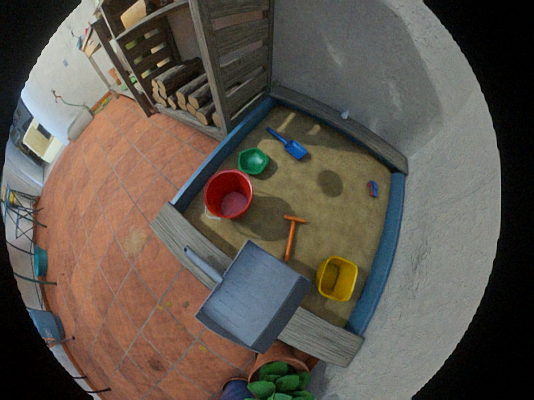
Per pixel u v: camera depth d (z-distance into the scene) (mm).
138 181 730
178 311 480
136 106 1080
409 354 95
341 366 220
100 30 256
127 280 521
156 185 712
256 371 277
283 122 675
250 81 540
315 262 437
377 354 175
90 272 518
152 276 536
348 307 368
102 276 517
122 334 403
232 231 490
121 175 759
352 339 252
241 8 259
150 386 286
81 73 799
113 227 627
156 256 571
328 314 366
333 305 377
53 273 460
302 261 443
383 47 244
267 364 265
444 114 212
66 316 342
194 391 313
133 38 455
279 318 296
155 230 399
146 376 314
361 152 596
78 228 625
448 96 156
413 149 422
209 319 294
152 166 763
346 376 192
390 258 343
